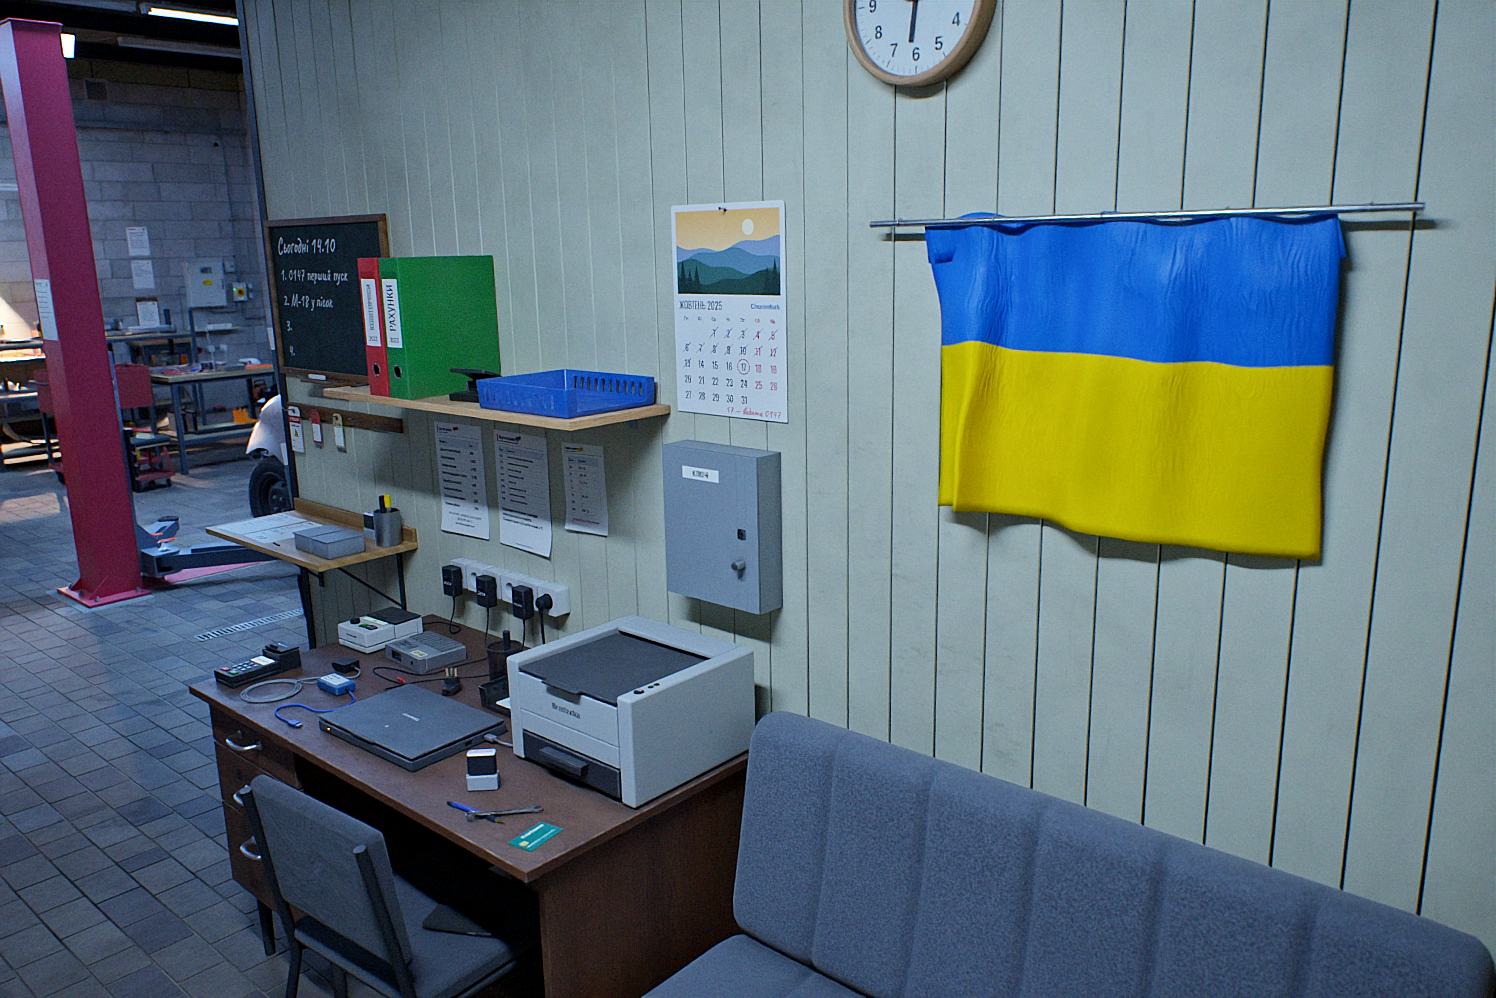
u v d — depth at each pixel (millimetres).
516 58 2551
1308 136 1519
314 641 3741
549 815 2059
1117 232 1679
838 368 2111
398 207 2966
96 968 2875
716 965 2131
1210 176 1611
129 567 6025
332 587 3597
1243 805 1747
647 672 2189
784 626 2322
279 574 6348
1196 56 1594
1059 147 1752
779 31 2061
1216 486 1661
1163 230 1644
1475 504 1468
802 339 2155
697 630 2499
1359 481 1555
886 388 2047
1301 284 1521
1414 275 1467
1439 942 1452
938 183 1902
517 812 2063
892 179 1959
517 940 2165
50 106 5471
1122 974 1713
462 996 2070
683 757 2145
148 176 12194
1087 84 1705
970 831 1876
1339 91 1487
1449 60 1400
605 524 2638
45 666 5005
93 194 11821
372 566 3403
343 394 2779
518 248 2669
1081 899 1752
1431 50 1414
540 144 2550
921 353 1985
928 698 2112
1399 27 1428
